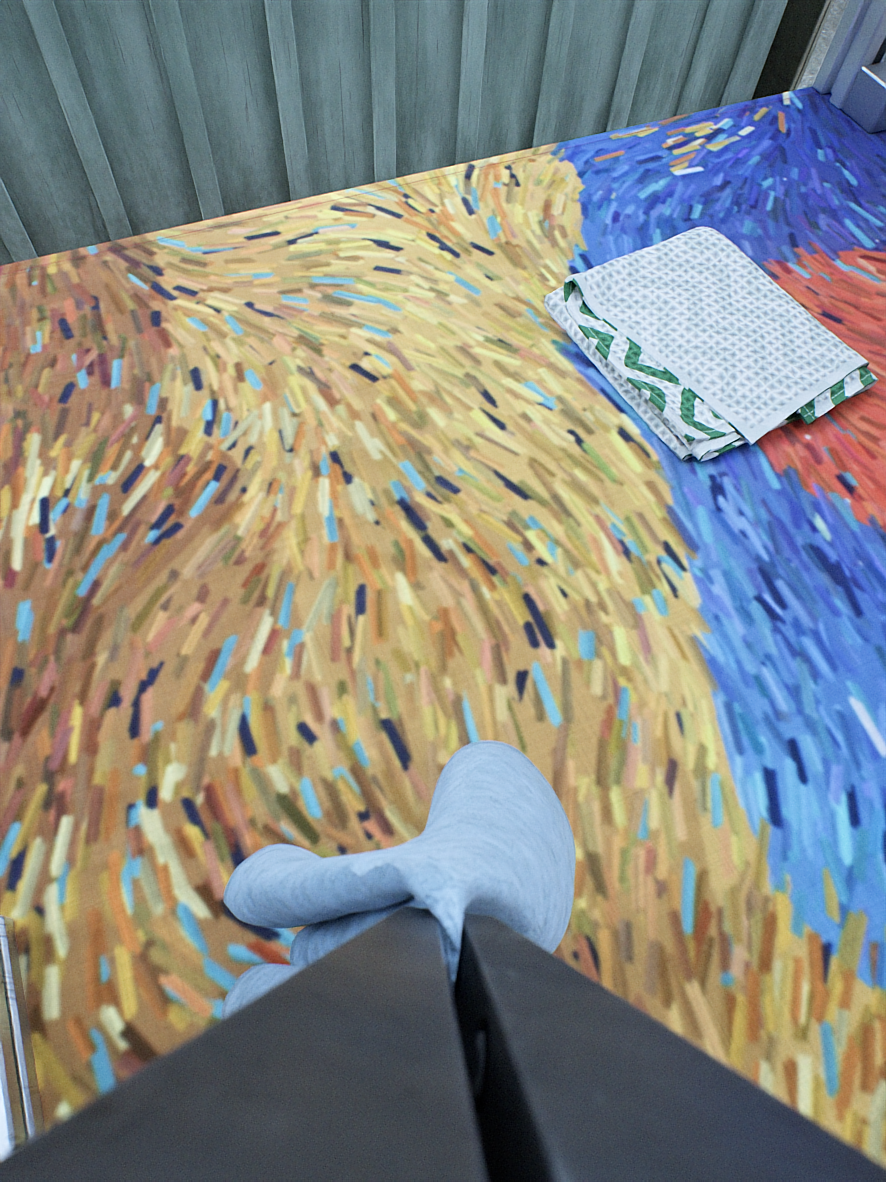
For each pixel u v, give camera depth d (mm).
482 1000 82
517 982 82
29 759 371
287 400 489
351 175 1666
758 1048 323
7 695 386
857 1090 316
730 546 447
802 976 337
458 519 449
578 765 379
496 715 391
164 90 1397
